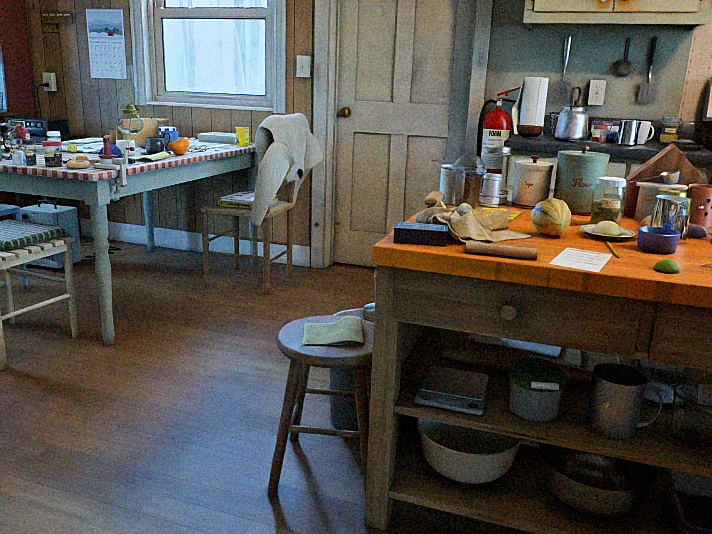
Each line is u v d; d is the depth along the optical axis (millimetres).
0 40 3967
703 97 3005
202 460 1903
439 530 1643
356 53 3630
